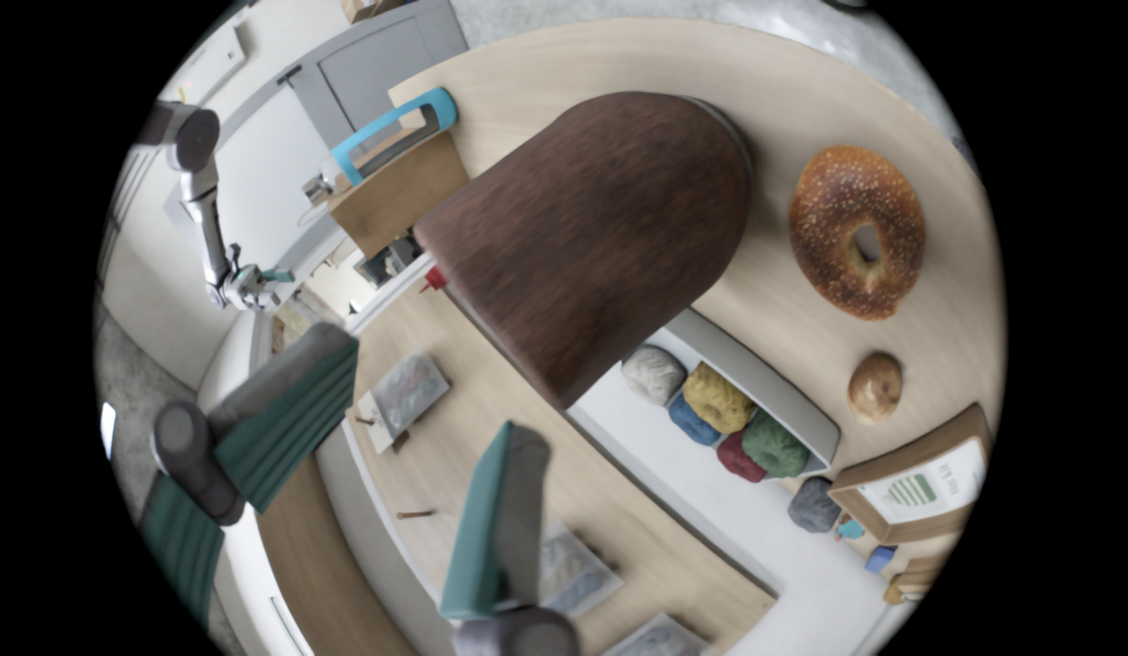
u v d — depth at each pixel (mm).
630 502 378
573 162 85
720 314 246
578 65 154
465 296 77
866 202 61
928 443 55
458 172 455
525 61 179
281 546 244
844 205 73
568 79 172
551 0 594
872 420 98
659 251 89
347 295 6240
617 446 446
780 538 281
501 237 80
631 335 102
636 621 265
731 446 295
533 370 72
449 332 627
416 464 478
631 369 370
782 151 102
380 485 465
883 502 115
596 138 87
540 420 481
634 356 394
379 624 272
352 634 201
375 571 376
